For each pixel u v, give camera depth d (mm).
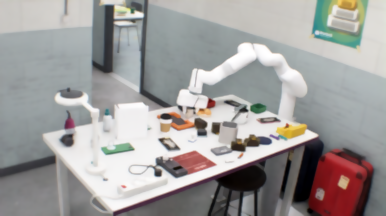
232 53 3684
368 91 2754
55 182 3024
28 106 2948
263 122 2459
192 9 3980
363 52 2725
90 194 2946
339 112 2965
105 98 4726
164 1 4296
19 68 2794
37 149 3128
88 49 3121
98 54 5677
